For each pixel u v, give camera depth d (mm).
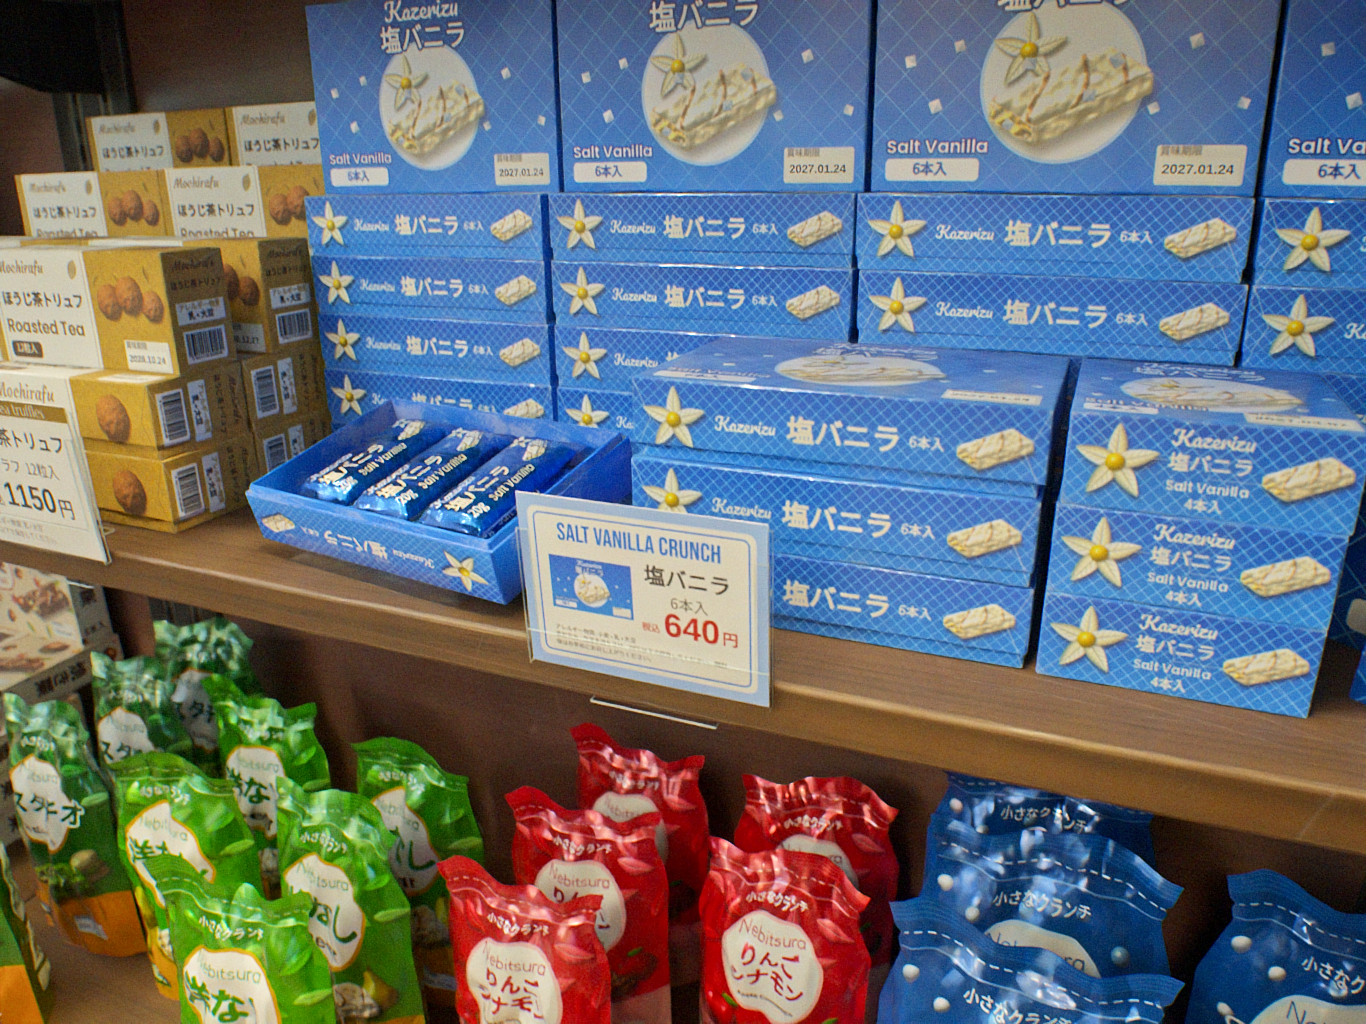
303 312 647
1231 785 340
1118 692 390
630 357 569
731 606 390
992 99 471
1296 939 535
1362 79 410
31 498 556
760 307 529
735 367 455
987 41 464
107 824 818
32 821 834
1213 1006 567
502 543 448
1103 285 456
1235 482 354
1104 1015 491
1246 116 431
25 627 1103
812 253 508
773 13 499
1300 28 413
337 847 690
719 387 423
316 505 503
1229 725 366
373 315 634
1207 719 370
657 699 428
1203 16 426
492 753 948
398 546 478
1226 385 409
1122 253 449
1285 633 362
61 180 757
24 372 586
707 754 846
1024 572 395
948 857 612
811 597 437
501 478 497
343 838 687
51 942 871
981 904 595
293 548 552
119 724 896
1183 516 365
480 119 583
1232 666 373
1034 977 511
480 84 576
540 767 929
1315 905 531
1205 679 379
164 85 860
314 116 730
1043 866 591
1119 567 380
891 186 502
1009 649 408
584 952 632
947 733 378
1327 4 407
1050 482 454
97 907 837
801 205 503
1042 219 458
